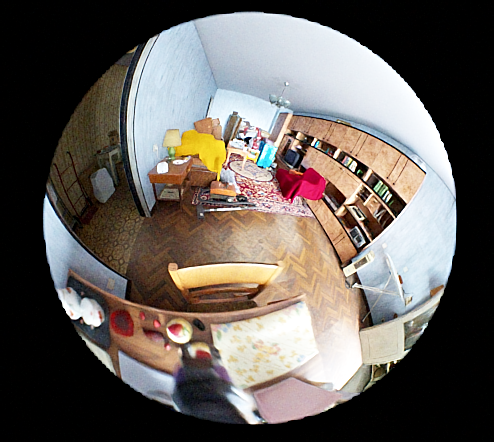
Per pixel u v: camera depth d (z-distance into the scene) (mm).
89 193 586
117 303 139
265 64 786
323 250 1762
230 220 1587
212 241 1280
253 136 4032
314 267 1451
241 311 311
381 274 1007
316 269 1435
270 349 220
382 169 913
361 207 1617
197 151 1346
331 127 1738
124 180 1346
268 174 3244
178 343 164
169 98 665
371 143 980
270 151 3422
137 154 635
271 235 1634
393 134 549
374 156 1001
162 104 621
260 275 405
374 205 1207
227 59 701
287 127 3424
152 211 1181
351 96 649
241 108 3547
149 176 891
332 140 1807
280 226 1829
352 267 1311
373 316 783
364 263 1122
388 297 686
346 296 1185
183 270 276
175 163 1096
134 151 574
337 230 1830
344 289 1277
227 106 3377
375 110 499
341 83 511
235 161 3217
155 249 951
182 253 1054
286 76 1039
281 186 2678
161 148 1074
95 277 200
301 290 1154
